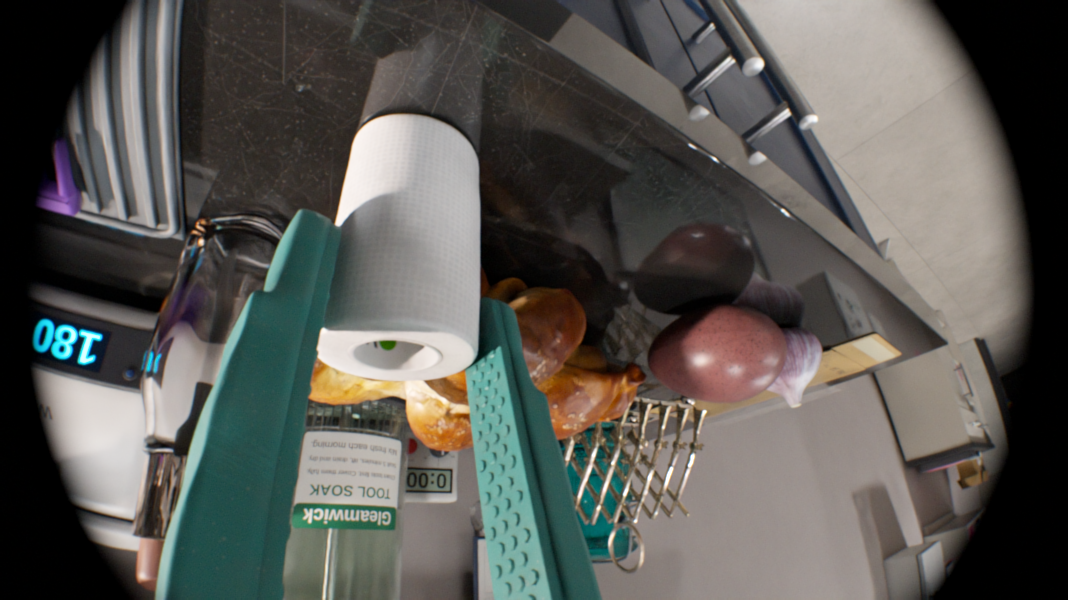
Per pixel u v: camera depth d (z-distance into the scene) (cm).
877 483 138.5
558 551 8.5
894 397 173.8
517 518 9.1
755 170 18.5
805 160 42.4
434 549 52.1
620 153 15.6
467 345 11.3
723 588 76.0
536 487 9.4
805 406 128.2
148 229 16.8
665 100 15.6
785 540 93.3
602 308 26.0
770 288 24.9
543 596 7.8
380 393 23.2
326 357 11.6
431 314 10.4
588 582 8.4
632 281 23.5
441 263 11.2
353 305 10.1
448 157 13.2
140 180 14.6
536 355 18.1
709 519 82.1
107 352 19.3
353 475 30.3
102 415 19.0
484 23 11.3
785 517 97.2
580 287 23.7
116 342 19.7
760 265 22.6
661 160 15.9
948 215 161.1
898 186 145.9
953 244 180.4
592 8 24.7
